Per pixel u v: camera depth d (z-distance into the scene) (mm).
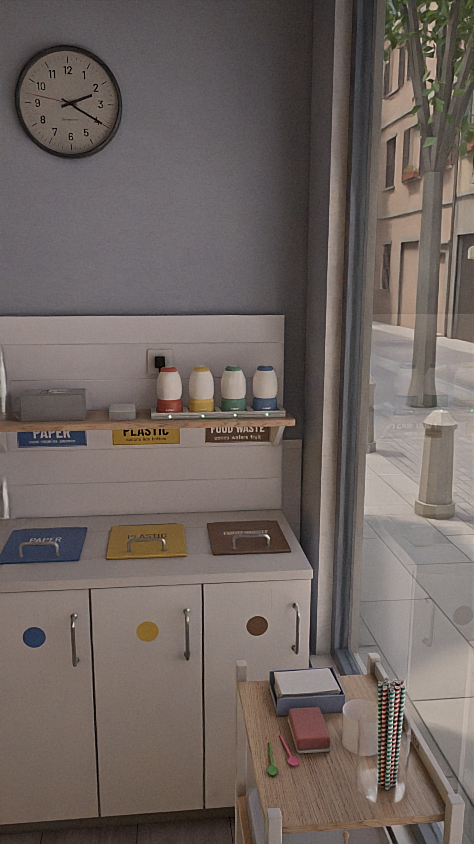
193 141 2323
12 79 2227
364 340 2219
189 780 2185
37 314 2387
